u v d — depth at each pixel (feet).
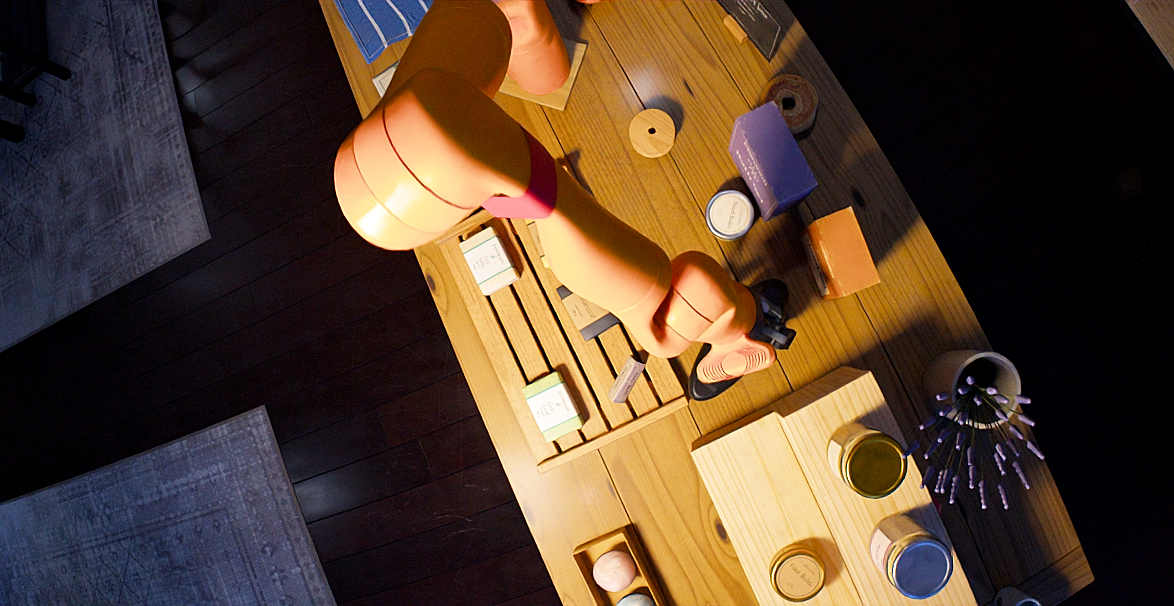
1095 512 3.796
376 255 6.514
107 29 8.710
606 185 3.276
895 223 2.777
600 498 2.841
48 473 7.001
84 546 6.546
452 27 1.883
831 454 2.127
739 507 2.453
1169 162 4.326
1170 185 4.276
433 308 6.182
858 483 1.899
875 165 2.881
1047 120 4.848
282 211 6.987
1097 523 3.760
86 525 6.618
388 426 5.971
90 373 7.201
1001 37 5.179
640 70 3.389
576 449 2.828
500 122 1.424
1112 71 4.720
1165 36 4.293
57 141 8.427
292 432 6.235
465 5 1.993
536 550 5.234
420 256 3.468
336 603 5.577
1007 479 2.270
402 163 1.317
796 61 3.143
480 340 3.243
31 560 6.713
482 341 3.171
